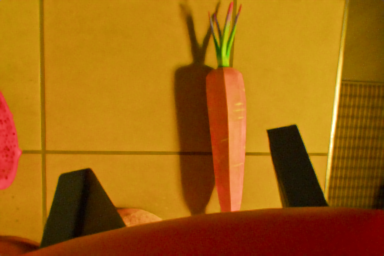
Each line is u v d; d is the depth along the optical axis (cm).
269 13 39.1
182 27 37.5
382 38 121.5
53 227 5.7
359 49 120.5
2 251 36.4
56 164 37.3
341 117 122.7
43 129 36.5
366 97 123.3
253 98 40.3
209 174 40.8
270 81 40.4
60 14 35.1
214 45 37.3
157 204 40.1
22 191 37.1
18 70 35.1
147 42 37.1
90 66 36.4
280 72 40.5
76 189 6.1
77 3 35.2
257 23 39.0
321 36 40.7
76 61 36.0
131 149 38.6
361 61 121.4
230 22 38.4
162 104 38.4
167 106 38.6
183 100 38.8
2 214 37.0
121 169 38.7
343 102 121.9
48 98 36.1
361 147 126.1
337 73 41.8
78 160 37.7
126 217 37.2
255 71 39.9
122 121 37.9
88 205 6.1
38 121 36.3
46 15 34.8
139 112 38.1
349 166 126.4
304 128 42.2
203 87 39.0
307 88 41.4
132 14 36.4
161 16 36.9
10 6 34.1
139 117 38.2
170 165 39.7
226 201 38.8
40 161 36.9
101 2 35.6
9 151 33.4
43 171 37.1
